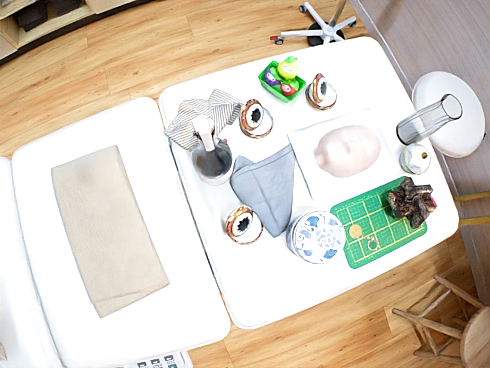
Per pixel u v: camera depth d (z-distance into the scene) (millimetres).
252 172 698
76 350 607
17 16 1253
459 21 925
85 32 1475
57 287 637
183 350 645
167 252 669
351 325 1223
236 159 704
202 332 636
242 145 724
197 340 633
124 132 721
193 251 676
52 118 1365
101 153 669
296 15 1536
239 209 622
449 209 715
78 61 1435
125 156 709
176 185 711
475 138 849
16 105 1374
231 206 695
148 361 691
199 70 1440
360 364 1185
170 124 733
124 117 730
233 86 756
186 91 750
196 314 643
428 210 591
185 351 715
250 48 1477
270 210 668
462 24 917
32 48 1441
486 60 879
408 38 1264
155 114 746
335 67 781
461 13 897
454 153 861
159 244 671
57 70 1421
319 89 695
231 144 724
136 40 1468
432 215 708
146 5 1520
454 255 1301
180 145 711
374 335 1215
